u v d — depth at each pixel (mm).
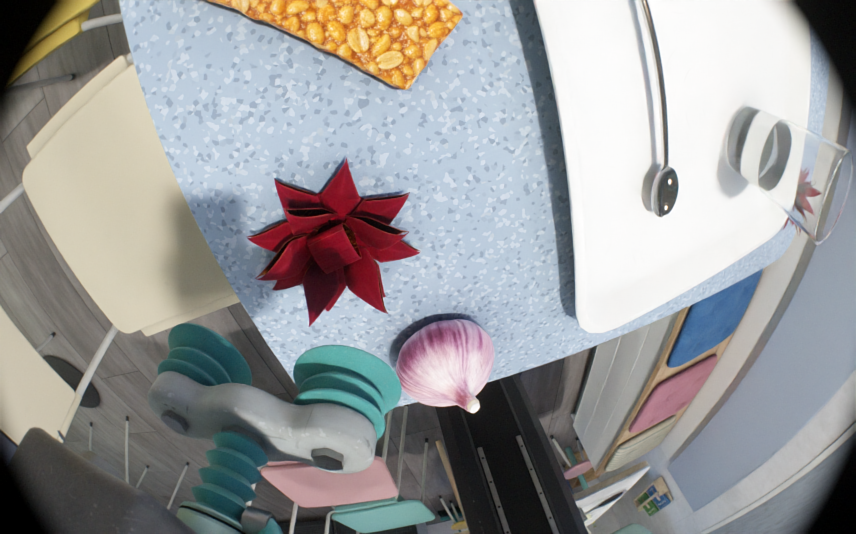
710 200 218
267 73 128
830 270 555
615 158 183
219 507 61
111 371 1132
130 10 87
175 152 136
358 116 149
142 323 504
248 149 146
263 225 170
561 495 615
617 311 248
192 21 103
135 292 466
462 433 771
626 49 143
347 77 137
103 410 1272
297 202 157
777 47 139
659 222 220
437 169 173
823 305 597
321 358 95
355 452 81
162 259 448
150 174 372
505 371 285
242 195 158
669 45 142
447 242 199
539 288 236
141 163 359
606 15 131
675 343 937
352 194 162
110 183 357
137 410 1308
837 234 507
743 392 1009
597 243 219
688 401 1261
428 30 119
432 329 216
